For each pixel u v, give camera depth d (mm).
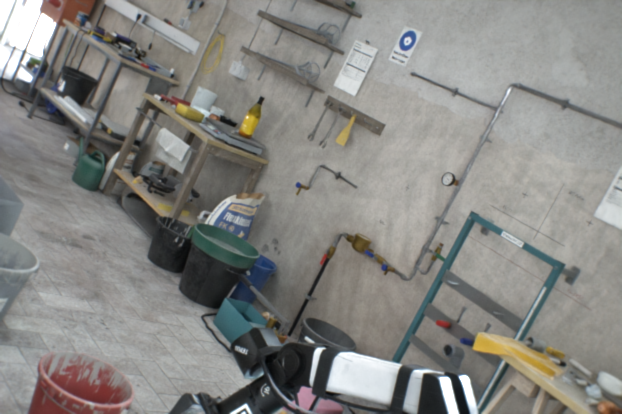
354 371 1069
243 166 5130
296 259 4581
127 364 3119
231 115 5350
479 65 3974
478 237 3742
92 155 5317
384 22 4522
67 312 3308
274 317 3776
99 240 4379
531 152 3645
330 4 4748
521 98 3754
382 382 1042
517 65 3813
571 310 3334
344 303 4242
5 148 5239
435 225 3841
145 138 5919
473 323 3654
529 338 2978
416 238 4000
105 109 6618
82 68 7095
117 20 6833
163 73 5768
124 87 6476
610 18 3521
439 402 967
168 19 6229
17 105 6677
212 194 5296
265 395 1145
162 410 2904
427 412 975
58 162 5548
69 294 3492
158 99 5211
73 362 2488
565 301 3362
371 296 4121
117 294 3758
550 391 2567
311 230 4549
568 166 3497
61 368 2467
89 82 6366
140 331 3479
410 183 4111
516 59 3825
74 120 5850
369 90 4479
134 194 5400
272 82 5118
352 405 1054
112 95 6588
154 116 5886
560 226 3458
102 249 4262
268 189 4901
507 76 3839
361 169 4381
